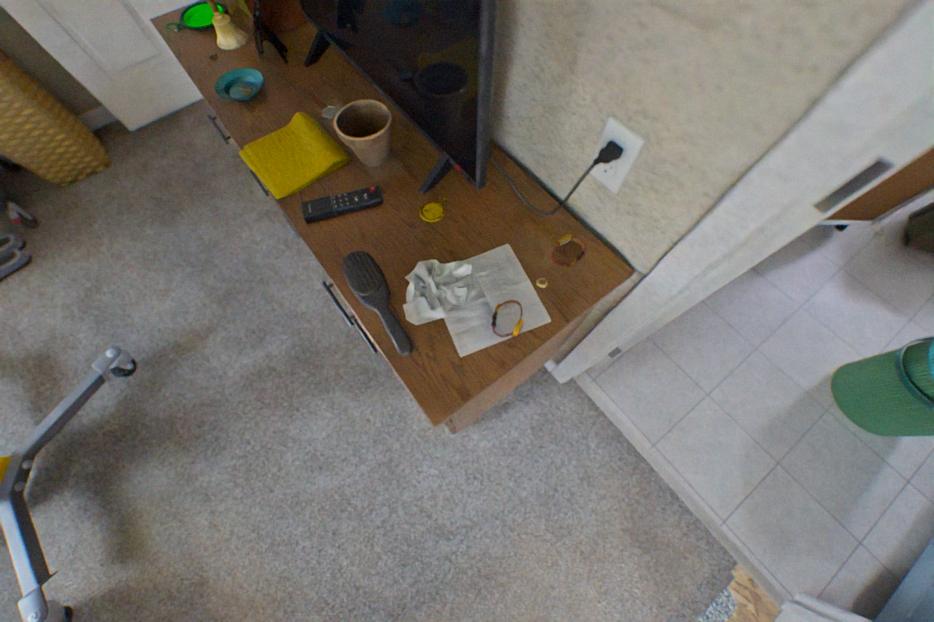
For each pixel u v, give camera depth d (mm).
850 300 1523
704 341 1462
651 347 1456
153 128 1998
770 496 1239
